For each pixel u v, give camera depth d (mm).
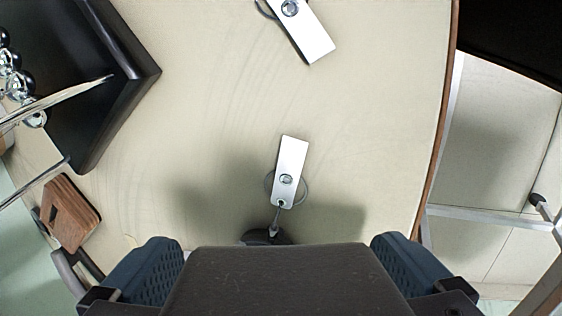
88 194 240
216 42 123
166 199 197
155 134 167
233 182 166
